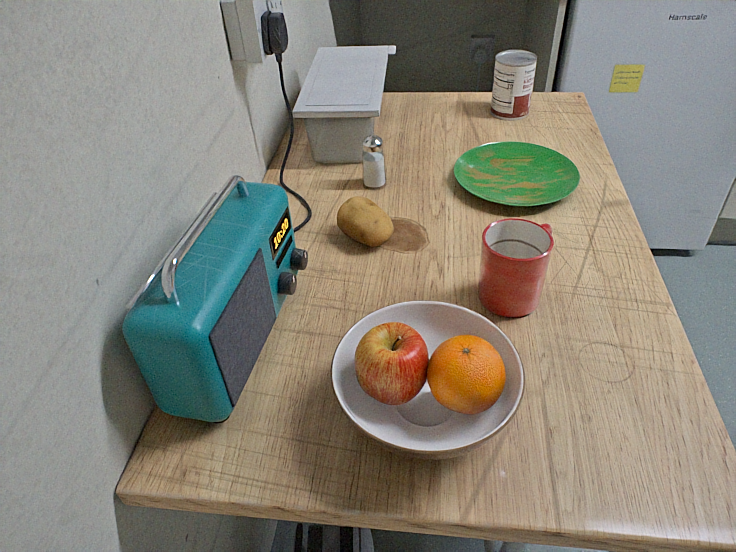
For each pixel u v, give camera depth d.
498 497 0.521
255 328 0.610
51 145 0.445
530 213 0.857
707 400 0.588
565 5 1.443
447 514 0.511
